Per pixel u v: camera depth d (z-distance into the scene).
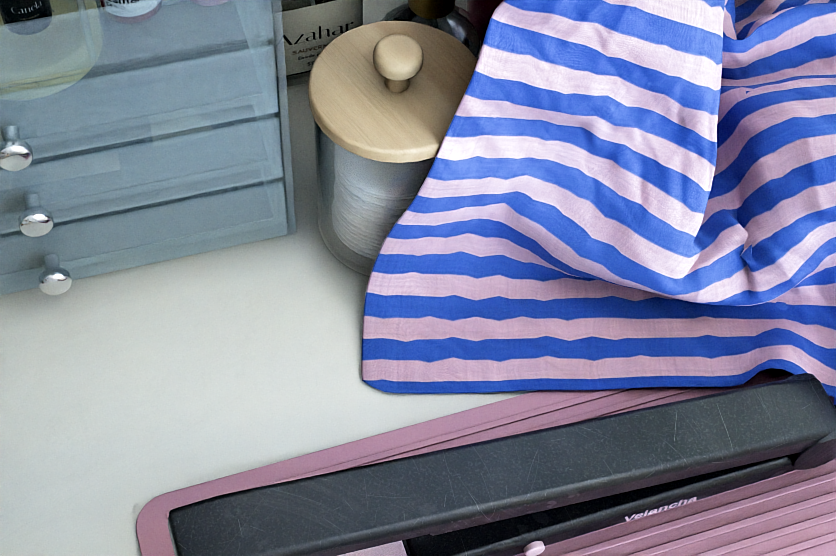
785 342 0.654
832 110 0.638
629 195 0.640
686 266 0.640
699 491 0.607
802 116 0.636
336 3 0.709
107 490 0.614
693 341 0.664
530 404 0.644
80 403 0.638
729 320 0.673
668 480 0.583
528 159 0.630
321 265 0.686
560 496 0.560
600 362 0.656
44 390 0.641
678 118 0.614
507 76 0.581
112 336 0.659
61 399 0.639
